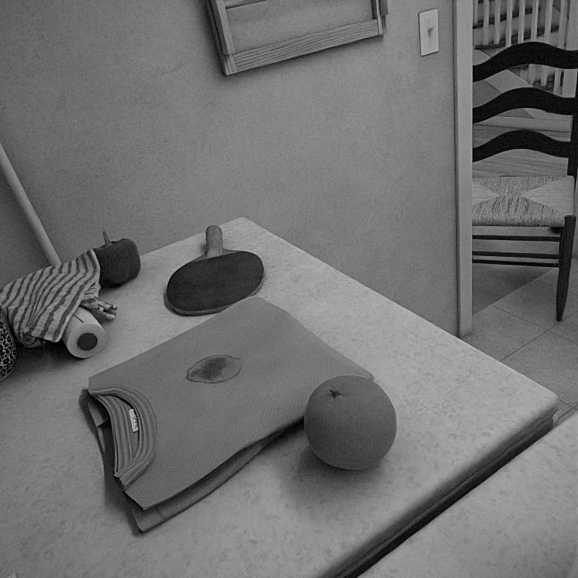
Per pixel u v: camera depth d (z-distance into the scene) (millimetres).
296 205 1342
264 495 366
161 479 378
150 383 494
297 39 1146
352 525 330
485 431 375
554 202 1825
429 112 1458
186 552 338
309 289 630
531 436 391
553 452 347
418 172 1526
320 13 1172
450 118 1509
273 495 364
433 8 1328
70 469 432
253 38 1113
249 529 343
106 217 1097
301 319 571
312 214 1381
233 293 647
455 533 310
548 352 1778
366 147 1389
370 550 329
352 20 1220
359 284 615
